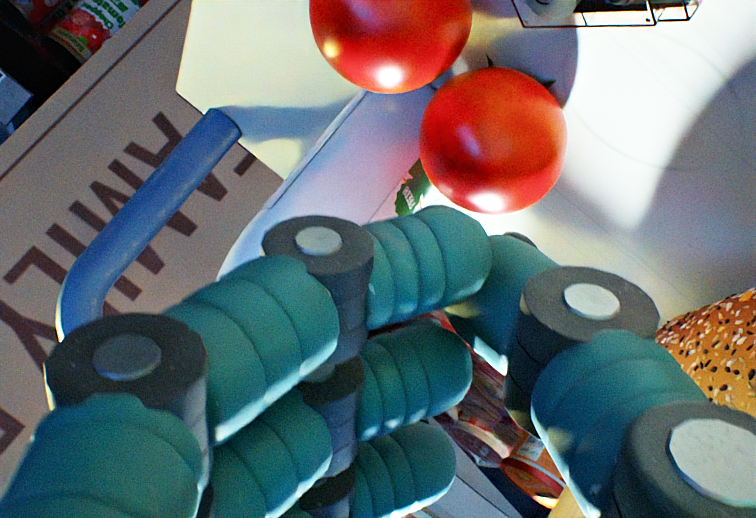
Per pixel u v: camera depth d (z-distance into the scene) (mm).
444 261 123
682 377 114
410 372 134
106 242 486
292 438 119
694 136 290
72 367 91
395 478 146
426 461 149
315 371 129
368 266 116
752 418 105
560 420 114
